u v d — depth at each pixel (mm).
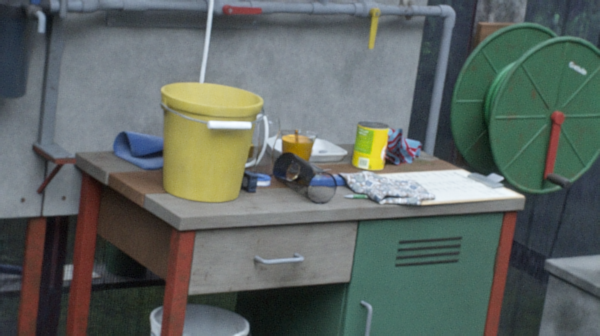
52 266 4177
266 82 4140
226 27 4028
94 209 3916
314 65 4202
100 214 3922
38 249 3945
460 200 3923
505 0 4492
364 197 3837
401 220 3863
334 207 3741
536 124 4349
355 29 4239
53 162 3758
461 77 4375
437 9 4282
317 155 4075
